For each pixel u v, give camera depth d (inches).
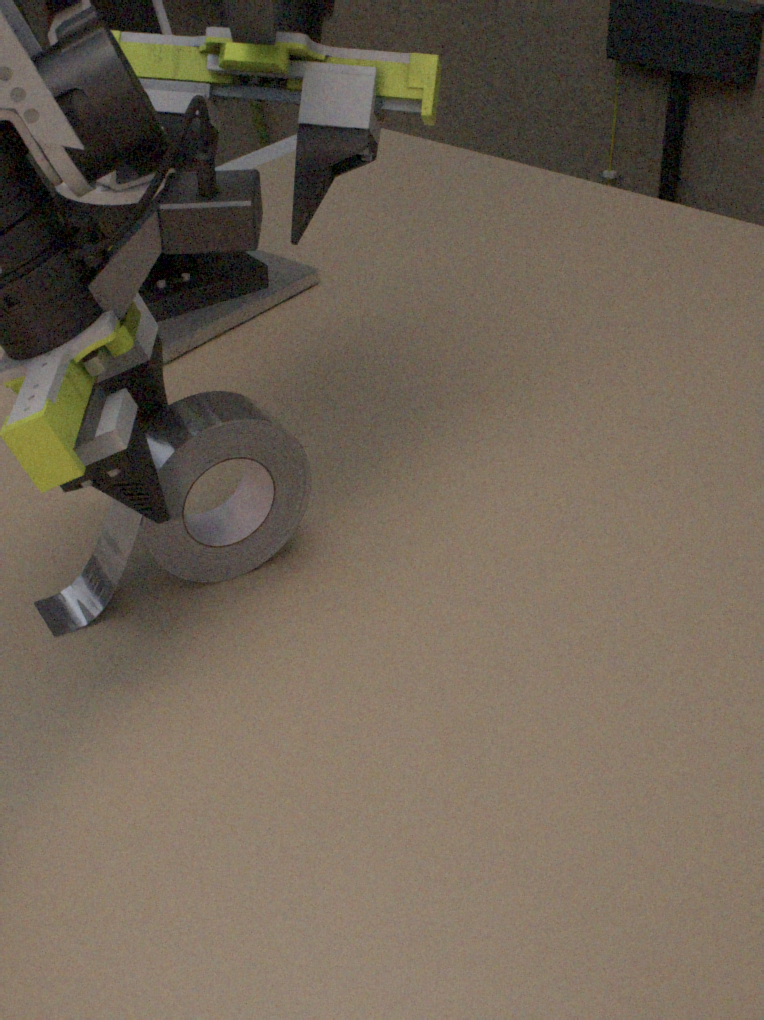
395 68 29.40
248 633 27.94
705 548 30.29
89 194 37.16
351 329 38.80
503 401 35.52
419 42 80.10
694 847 23.28
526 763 24.93
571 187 47.50
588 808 24.02
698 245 43.53
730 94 70.23
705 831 23.57
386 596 28.92
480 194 46.96
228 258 40.10
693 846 23.30
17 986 20.99
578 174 77.68
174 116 29.66
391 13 80.36
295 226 29.87
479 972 21.23
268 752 25.17
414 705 26.19
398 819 23.83
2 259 24.36
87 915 22.12
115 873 22.84
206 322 38.09
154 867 22.95
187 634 27.91
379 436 34.12
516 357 37.45
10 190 24.11
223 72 29.64
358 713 26.01
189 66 29.94
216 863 23.02
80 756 25.07
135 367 27.79
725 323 39.12
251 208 24.24
